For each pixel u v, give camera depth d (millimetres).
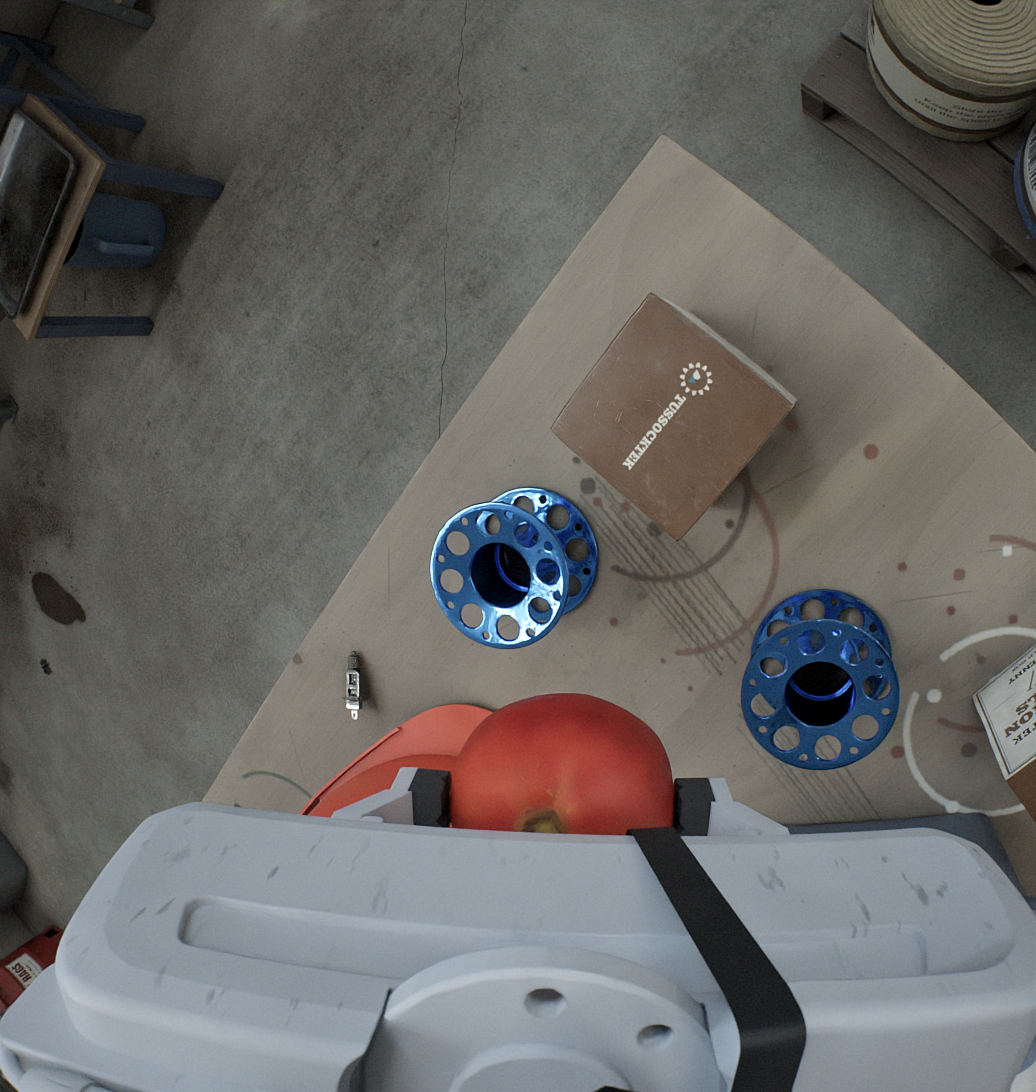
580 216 1154
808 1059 94
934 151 827
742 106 1015
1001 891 124
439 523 529
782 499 436
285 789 652
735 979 103
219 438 1539
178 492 1621
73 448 1746
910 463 402
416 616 554
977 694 407
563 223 1168
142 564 1722
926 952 117
